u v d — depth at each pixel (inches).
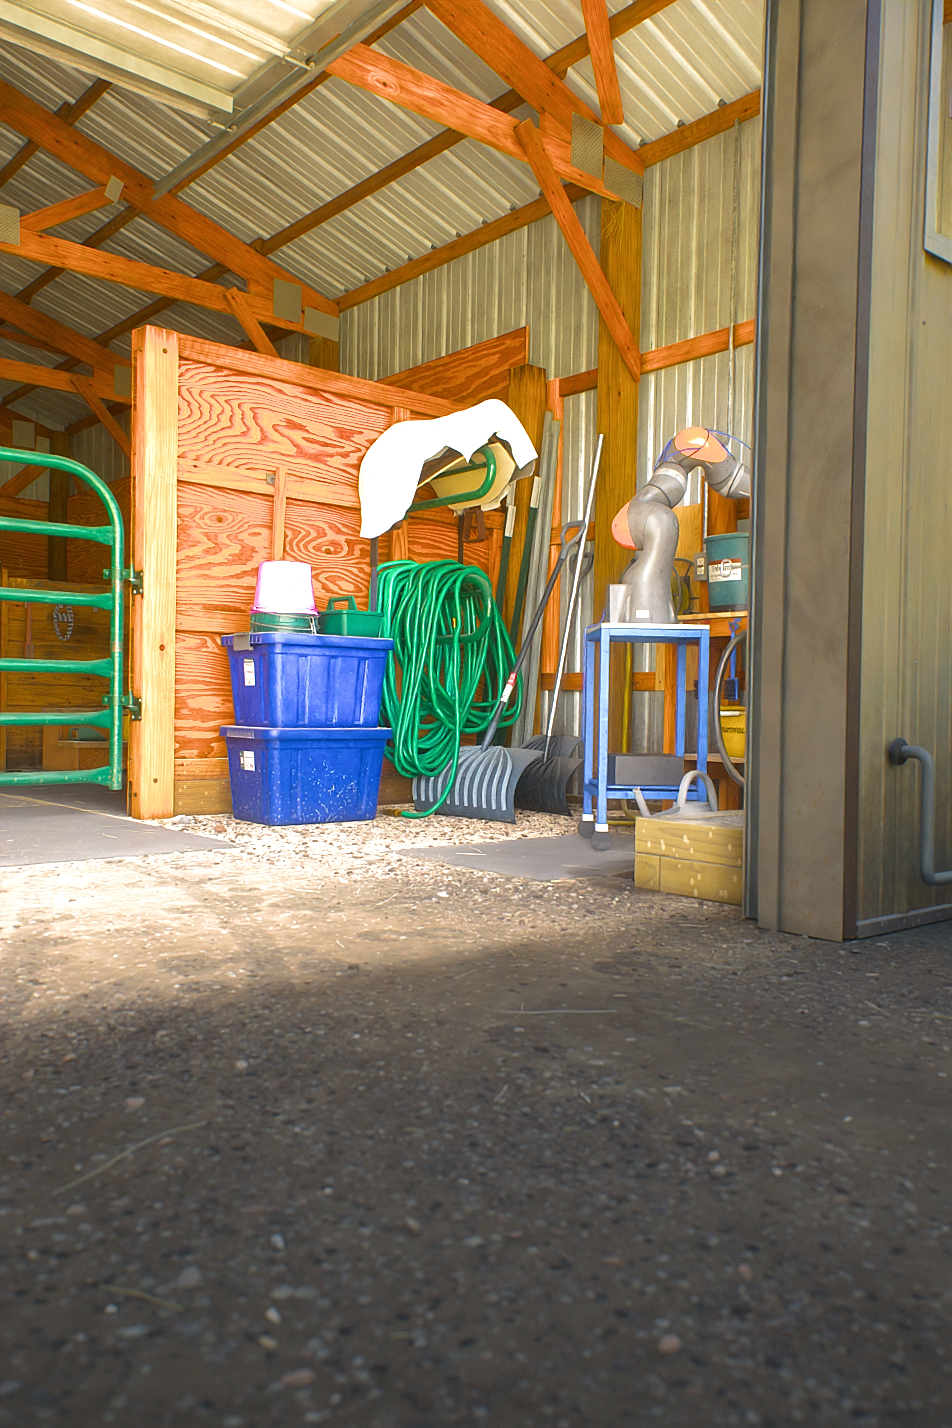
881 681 97.99
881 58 95.76
